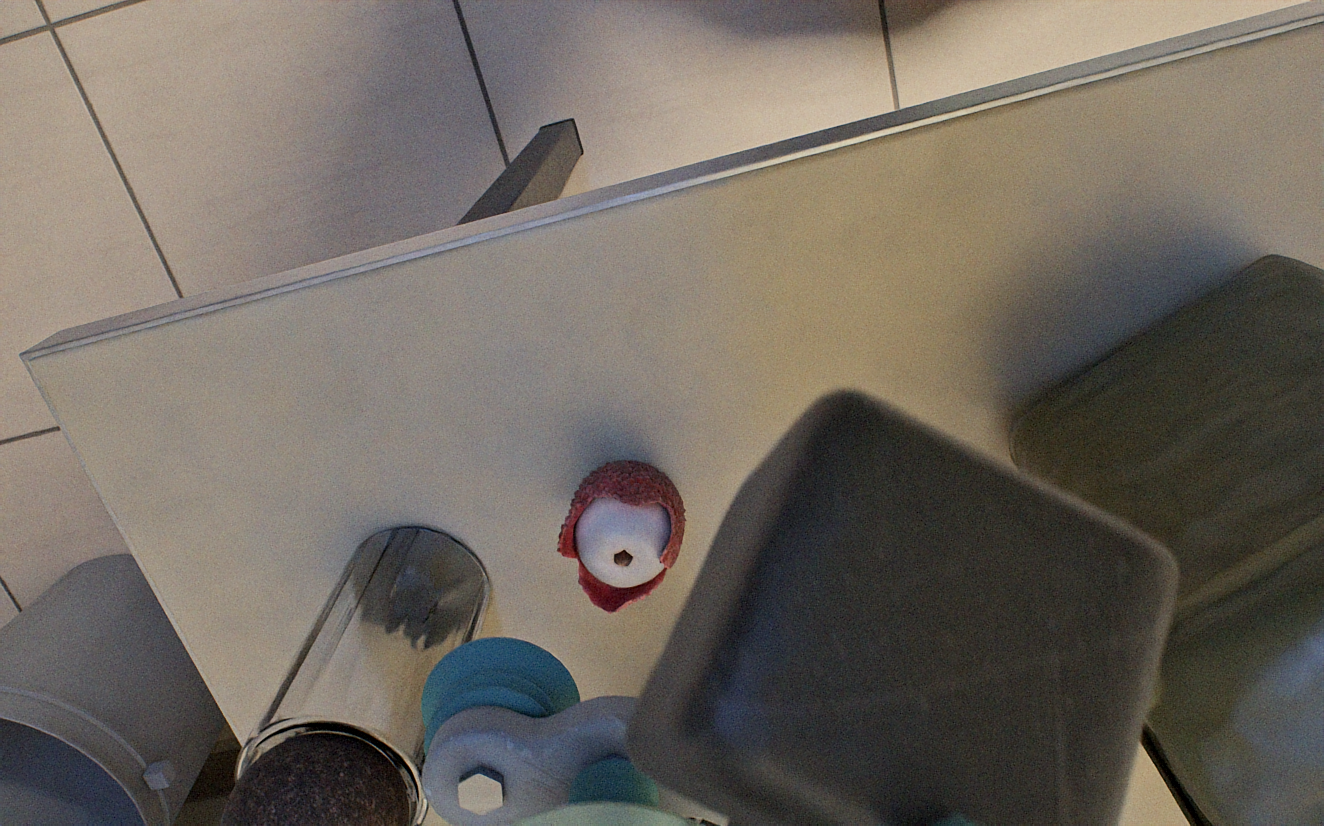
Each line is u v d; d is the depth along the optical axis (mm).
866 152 267
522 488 314
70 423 308
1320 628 164
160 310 304
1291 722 165
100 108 996
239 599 335
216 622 339
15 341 1107
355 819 223
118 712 1015
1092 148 265
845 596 50
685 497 314
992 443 303
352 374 298
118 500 319
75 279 1074
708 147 997
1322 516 174
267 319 292
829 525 52
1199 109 260
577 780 171
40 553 1227
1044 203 271
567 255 281
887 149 266
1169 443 223
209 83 983
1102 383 262
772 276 282
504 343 293
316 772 225
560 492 314
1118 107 260
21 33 967
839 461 53
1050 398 272
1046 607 52
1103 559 53
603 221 277
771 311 287
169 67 977
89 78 984
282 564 328
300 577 330
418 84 978
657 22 949
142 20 959
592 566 278
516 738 175
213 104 991
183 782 1085
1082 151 265
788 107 979
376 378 299
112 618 1106
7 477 1182
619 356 294
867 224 275
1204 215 272
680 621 65
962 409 298
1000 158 267
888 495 53
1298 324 224
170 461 313
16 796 1170
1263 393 214
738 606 50
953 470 54
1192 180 268
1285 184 268
